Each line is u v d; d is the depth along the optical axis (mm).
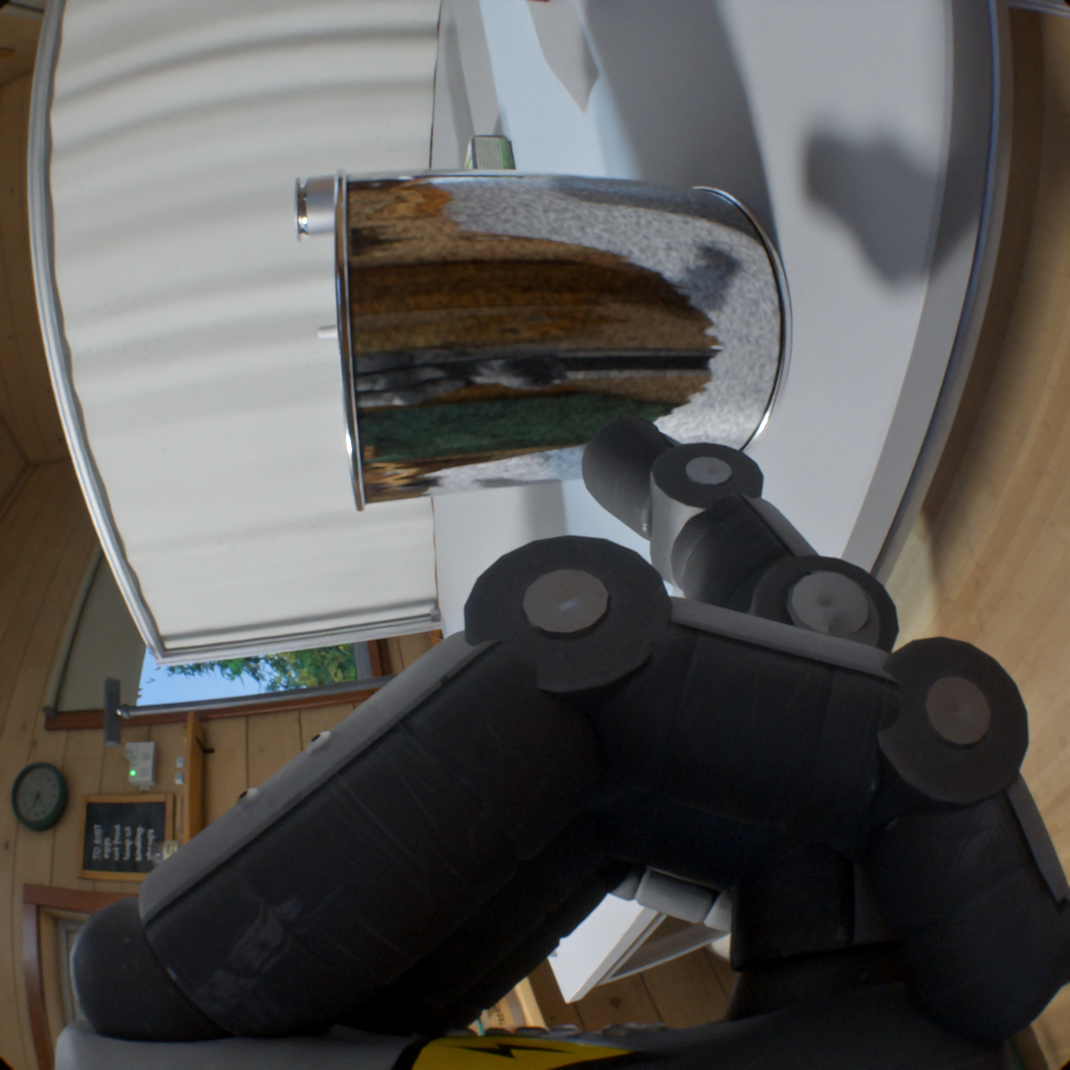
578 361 134
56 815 1069
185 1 393
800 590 72
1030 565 662
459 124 487
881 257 110
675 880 70
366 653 1869
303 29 494
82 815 1111
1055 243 495
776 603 72
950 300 105
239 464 833
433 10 527
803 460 153
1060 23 251
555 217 128
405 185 123
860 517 138
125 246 576
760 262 144
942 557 845
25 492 2285
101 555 1940
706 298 139
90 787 1200
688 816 56
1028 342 602
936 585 863
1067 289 503
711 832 54
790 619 70
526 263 124
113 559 803
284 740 1471
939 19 62
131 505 795
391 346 120
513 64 317
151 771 1266
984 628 759
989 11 65
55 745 1269
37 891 868
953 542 818
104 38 370
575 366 135
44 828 1031
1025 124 448
